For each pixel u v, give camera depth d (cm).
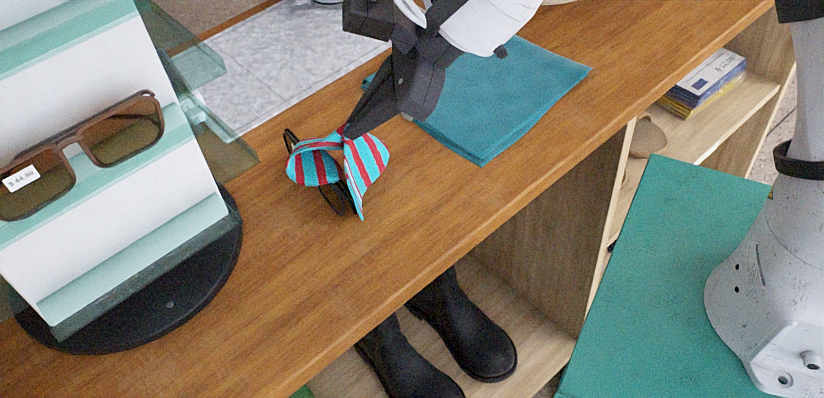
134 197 56.0
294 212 72.6
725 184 77.4
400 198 72.8
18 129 46.3
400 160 76.7
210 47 93.4
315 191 74.4
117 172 53.6
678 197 76.6
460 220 70.2
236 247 68.8
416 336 134.5
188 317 64.2
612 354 64.4
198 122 81.2
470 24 55.2
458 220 70.2
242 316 64.3
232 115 83.5
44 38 44.2
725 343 64.3
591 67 83.6
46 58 45.0
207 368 60.9
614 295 68.7
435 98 59.9
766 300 58.1
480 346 126.0
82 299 58.1
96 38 46.6
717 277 66.3
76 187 51.8
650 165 80.2
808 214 50.8
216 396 59.1
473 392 125.8
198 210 61.7
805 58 46.5
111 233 56.4
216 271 66.7
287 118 82.9
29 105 45.9
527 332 133.3
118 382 60.7
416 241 68.8
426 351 132.1
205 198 61.5
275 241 70.2
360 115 66.3
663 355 64.0
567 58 86.7
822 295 54.6
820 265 52.6
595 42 88.5
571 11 93.5
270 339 62.5
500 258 136.3
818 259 52.3
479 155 75.5
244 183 76.1
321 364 61.9
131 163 54.0
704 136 121.9
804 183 50.2
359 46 91.1
